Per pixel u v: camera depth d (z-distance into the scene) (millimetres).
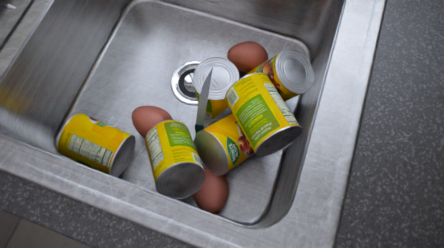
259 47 716
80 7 677
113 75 760
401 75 535
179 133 626
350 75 534
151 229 459
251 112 561
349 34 562
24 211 472
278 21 754
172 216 462
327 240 445
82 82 745
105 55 779
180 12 819
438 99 518
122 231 459
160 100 734
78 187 479
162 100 734
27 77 597
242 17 783
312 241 446
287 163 616
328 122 506
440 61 542
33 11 596
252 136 556
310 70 647
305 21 725
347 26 568
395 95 522
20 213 471
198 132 618
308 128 523
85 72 746
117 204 468
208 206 593
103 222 464
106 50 784
